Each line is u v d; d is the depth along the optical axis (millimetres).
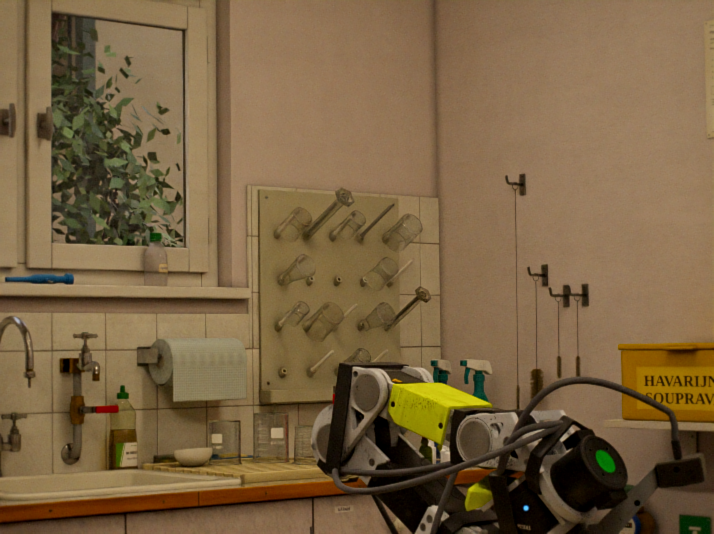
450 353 4820
